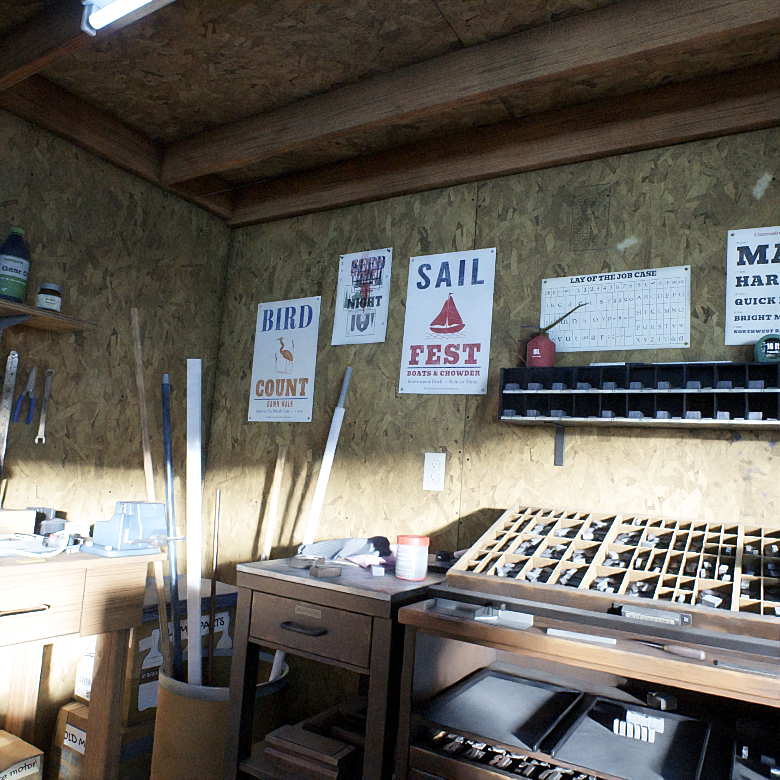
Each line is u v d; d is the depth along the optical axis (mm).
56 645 1888
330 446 1729
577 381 1588
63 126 1872
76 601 1355
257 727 1595
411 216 2081
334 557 1591
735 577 1150
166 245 2254
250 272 2439
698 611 1052
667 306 1619
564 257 1784
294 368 2249
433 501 1890
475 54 1563
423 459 1928
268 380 2305
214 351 2453
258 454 2282
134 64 1739
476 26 1503
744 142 1575
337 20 1516
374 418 2042
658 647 1031
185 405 2328
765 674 906
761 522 1441
